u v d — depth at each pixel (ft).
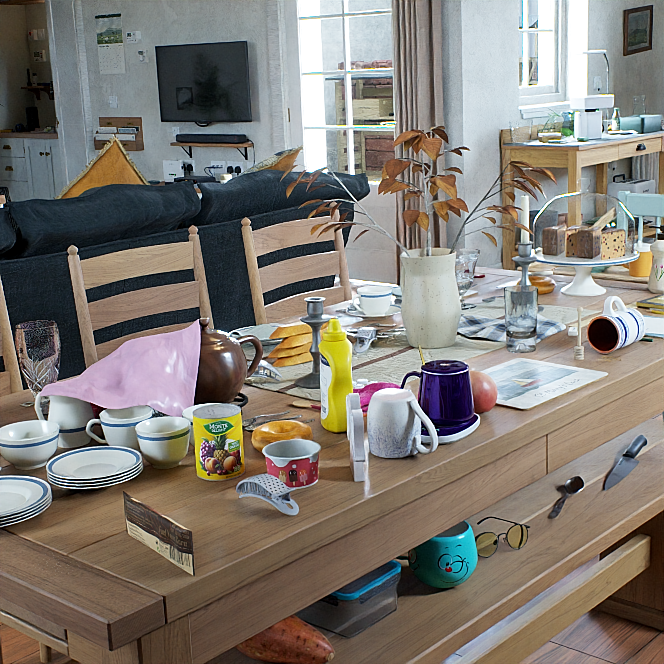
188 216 14.785
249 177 15.917
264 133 24.793
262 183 15.903
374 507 5.540
